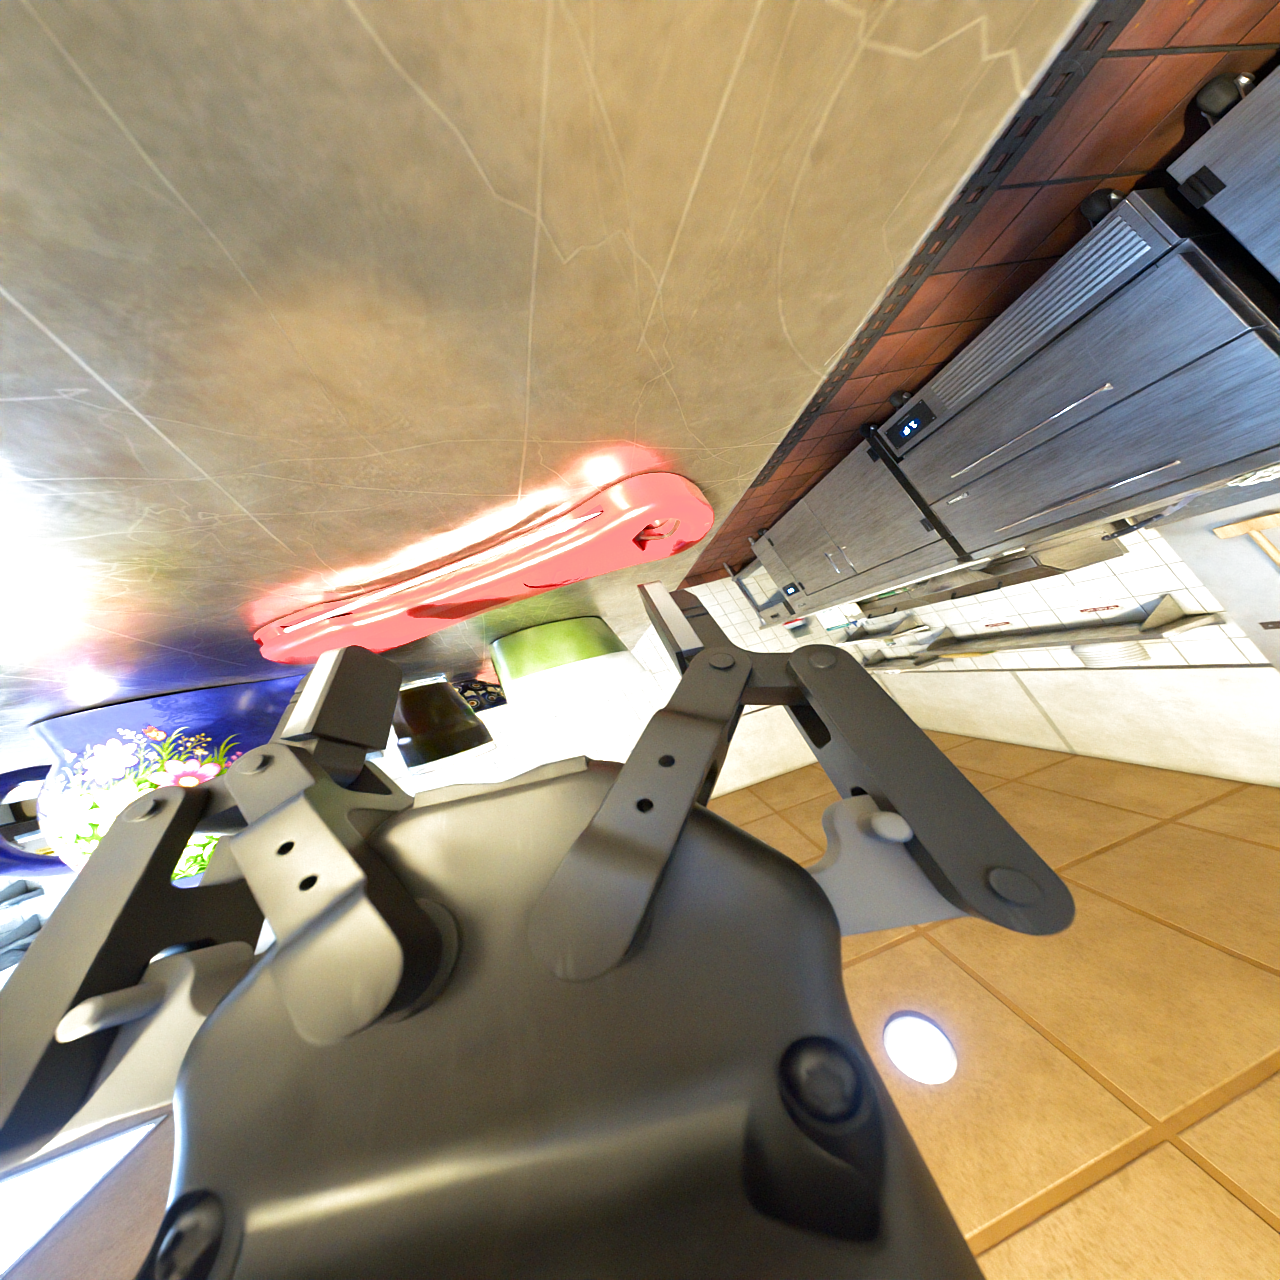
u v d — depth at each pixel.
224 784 0.077
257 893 0.052
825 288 0.060
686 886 0.050
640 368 0.066
